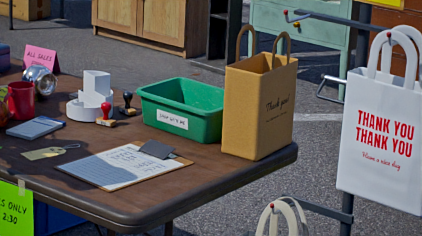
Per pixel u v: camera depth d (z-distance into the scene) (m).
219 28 6.623
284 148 3.146
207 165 2.991
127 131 3.221
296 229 2.819
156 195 2.776
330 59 6.872
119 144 3.114
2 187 2.903
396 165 2.587
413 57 2.498
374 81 2.580
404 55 5.610
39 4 7.472
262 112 3.005
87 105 3.299
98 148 3.076
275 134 3.096
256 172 3.022
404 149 2.563
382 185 2.628
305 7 6.012
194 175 2.917
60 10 7.531
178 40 6.698
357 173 2.670
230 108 3.038
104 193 2.773
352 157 2.668
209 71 6.493
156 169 2.933
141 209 2.688
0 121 3.162
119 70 6.425
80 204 2.729
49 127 3.189
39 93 3.444
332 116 5.801
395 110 2.558
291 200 2.885
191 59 6.722
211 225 4.412
